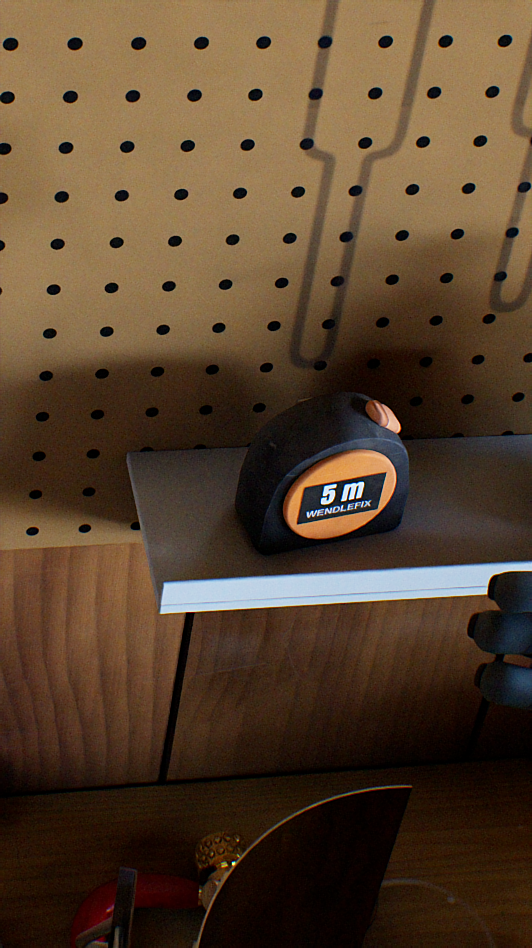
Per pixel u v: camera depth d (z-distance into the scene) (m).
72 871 1.110
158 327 0.902
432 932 1.102
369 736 1.169
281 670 1.116
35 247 0.861
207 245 0.875
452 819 1.161
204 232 0.870
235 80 0.822
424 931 1.102
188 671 1.104
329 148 0.852
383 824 0.814
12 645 1.066
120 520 0.978
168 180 0.849
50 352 0.901
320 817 0.796
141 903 1.082
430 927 1.104
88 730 1.123
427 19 0.817
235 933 0.809
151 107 0.823
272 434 0.887
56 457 0.944
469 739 1.197
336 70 0.826
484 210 0.888
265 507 0.885
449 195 0.879
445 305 0.921
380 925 1.102
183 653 1.098
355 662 1.122
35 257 0.864
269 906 0.820
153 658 1.092
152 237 0.868
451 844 1.148
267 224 0.873
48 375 0.909
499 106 0.852
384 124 0.848
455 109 0.849
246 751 1.159
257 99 0.829
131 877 0.767
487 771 1.190
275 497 0.880
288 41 0.813
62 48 0.798
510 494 0.951
